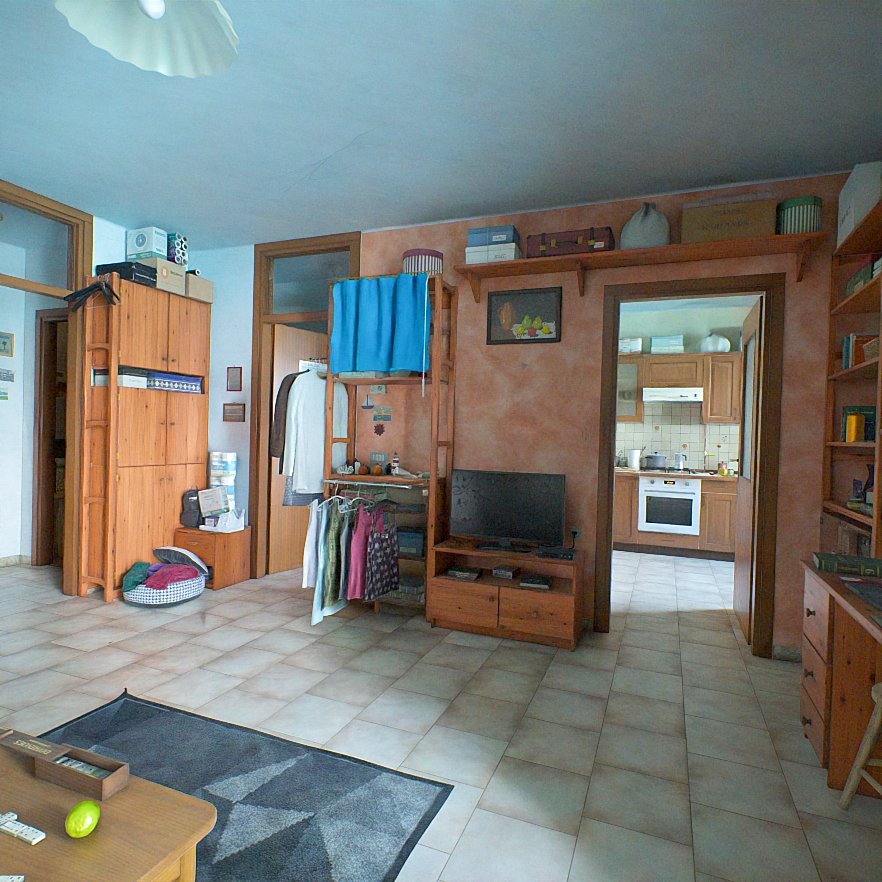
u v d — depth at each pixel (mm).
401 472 3812
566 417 3637
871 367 2505
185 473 4457
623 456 6625
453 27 2077
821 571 2143
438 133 2811
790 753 2225
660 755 2186
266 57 2273
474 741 2250
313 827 1729
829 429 3017
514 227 3575
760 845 1712
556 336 3640
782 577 3183
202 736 2222
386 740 2239
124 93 2546
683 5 1942
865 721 1964
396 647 3213
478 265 3577
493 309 3809
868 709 1961
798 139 2775
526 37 2118
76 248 3965
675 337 6161
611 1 1933
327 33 2126
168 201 3753
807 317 3135
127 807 1179
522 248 3744
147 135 2909
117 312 3888
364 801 1857
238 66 2334
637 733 2345
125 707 2434
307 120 2726
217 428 4733
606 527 3531
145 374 4100
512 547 3504
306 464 3850
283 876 1536
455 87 2435
